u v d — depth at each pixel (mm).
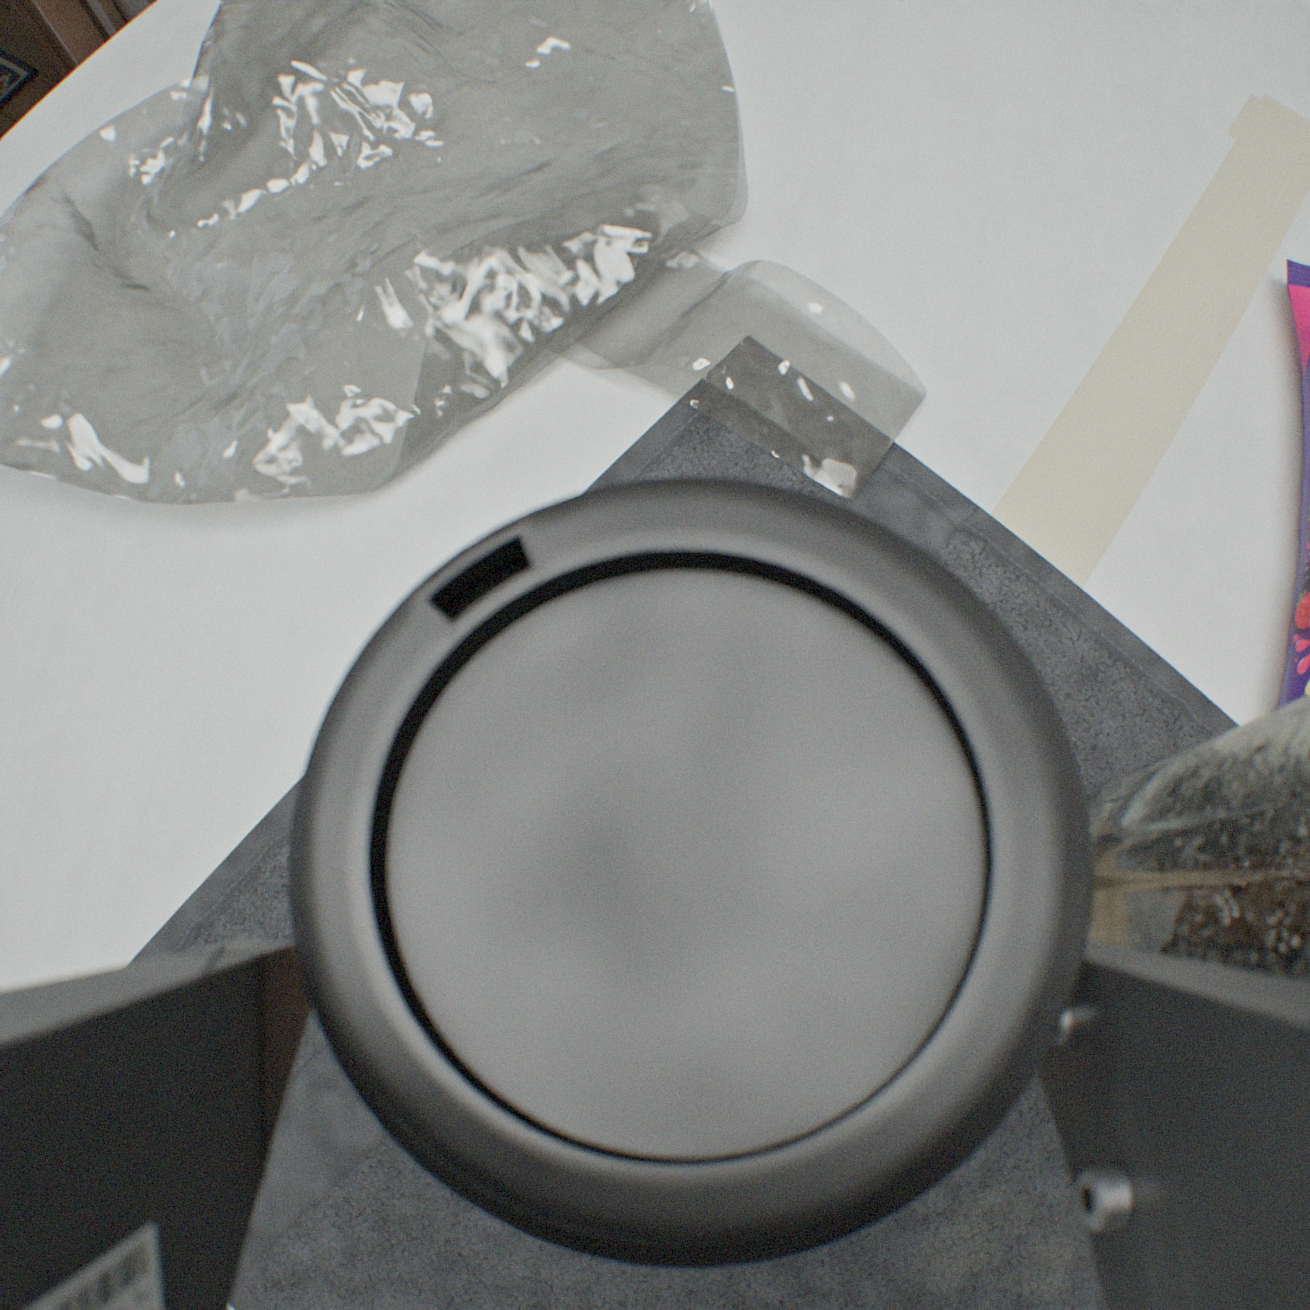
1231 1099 59
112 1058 60
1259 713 243
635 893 90
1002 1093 83
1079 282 285
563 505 93
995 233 293
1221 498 261
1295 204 289
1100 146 301
